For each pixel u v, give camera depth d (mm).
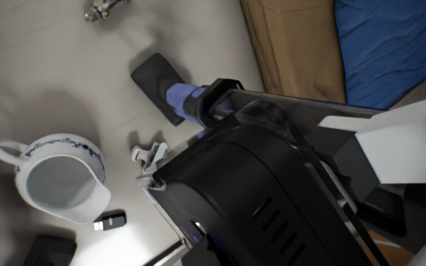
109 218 353
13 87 274
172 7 332
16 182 249
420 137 52
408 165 58
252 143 51
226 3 366
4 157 229
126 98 333
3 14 255
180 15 340
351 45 397
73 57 293
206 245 64
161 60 318
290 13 334
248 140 52
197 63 368
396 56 464
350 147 61
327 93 417
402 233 87
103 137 331
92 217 267
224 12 368
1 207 296
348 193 67
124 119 338
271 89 405
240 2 376
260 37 366
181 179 51
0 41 259
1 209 296
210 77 384
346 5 369
